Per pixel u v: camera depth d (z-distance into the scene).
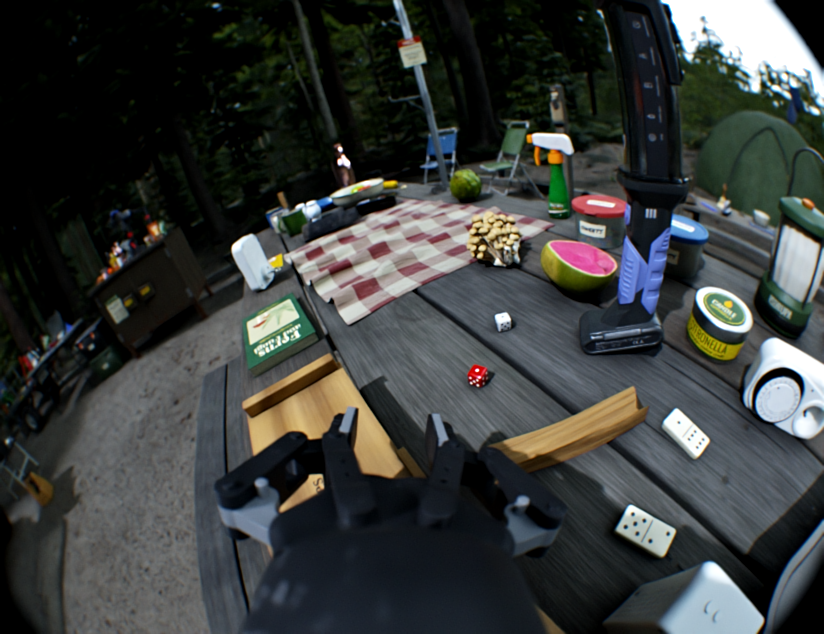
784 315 0.152
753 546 0.057
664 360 0.233
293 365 0.390
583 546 0.141
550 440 0.198
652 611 0.054
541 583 0.131
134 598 0.517
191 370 1.921
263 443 0.231
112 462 1.245
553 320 0.332
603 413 0.199
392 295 0.470
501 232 0.424
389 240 0.632
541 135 0.487
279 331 0.441
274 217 1.086
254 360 0.394
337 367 0.287
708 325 0.196
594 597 0.108
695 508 0.119
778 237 0.145
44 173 3.056
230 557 0.425
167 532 0.849
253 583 0.378
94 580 0.503
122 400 1.849
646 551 0.114
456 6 4.255
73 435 1.581
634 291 0.219
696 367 0.208
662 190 0.154
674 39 0.079
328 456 0.111
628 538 0.126
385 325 0.412
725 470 0.122
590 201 0.443
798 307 0.128
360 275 0.564
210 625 0.284
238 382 0.912
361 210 0.936
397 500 0.097
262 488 0.091
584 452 0.197
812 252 0.090
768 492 0.078
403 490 0.104
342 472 0.102
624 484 0.163
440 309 0.422
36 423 1.726
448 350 0.340
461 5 4.243
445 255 0.542
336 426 0.158
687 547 0.099
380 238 0.705
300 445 0.125
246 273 0.615
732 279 0.272
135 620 0.418
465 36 4.745
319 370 0.278
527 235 0.532
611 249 0.425
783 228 0.134
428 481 0.102
